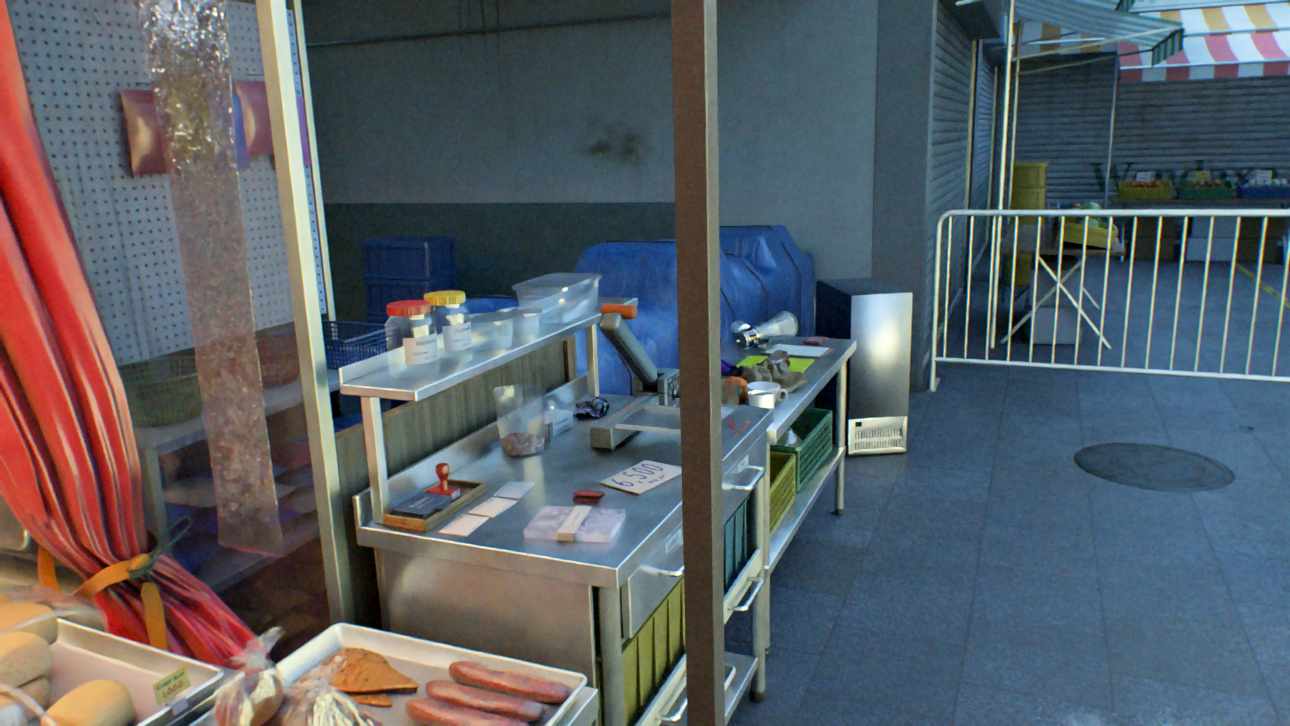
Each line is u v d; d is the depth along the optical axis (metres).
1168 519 3.730
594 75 6.019
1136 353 6.448
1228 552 3.428
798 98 5.550
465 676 1.568
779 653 2.853
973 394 5.576
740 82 5.663
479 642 1.719
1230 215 4.856
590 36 5.970
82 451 1.692
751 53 5.598
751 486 2.170
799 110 5.563
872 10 5.279
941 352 6.656
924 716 2.524
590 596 1.600
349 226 7.056
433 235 6.778
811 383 3.101
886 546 3.567
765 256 5.018
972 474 4.283
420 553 1.720
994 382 5.825
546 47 6.105
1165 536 3.577
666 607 1.938
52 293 1.680
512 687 1.528
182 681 1.424
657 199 6.043
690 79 1.265
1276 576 3.236
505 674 1.546
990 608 3.081
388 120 6.710
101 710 1.371
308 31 6.806
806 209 5.681
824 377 3.201
